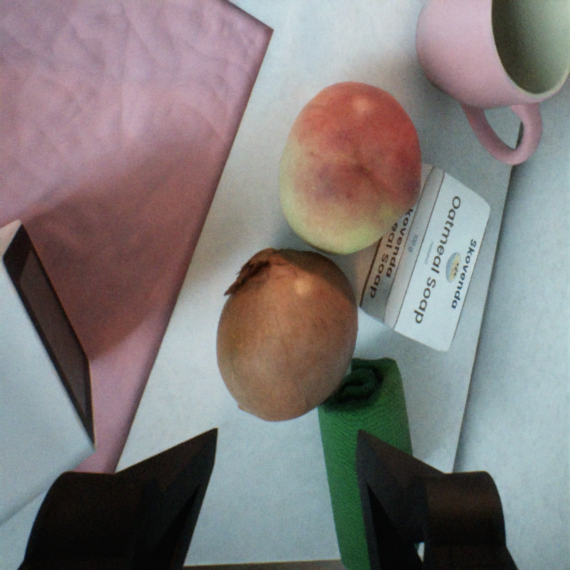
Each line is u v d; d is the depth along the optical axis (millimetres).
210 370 291
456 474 132
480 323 403
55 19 254
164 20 281
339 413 287
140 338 272
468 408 418
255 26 309
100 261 262
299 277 259
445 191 344
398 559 153
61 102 254
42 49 251
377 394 297
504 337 409
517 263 419
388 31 361
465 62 316
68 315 254
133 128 272
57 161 253
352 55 345
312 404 255
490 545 122
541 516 341
